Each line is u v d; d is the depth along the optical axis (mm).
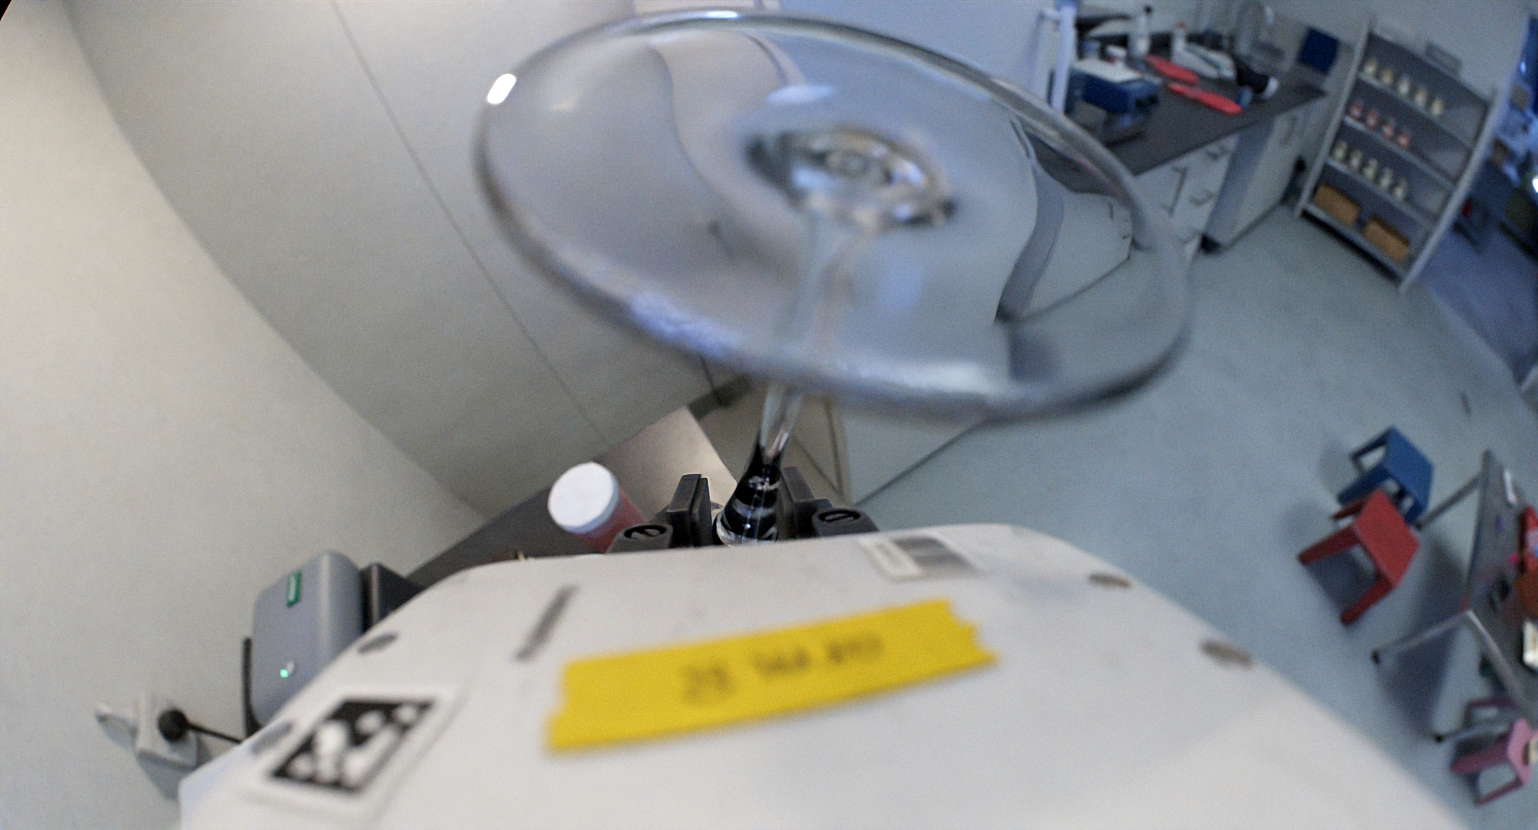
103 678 164
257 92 468
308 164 626
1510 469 941
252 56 418
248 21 368
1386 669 830
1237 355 1621
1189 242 1505
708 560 66
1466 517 953
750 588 53
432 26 612
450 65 686
